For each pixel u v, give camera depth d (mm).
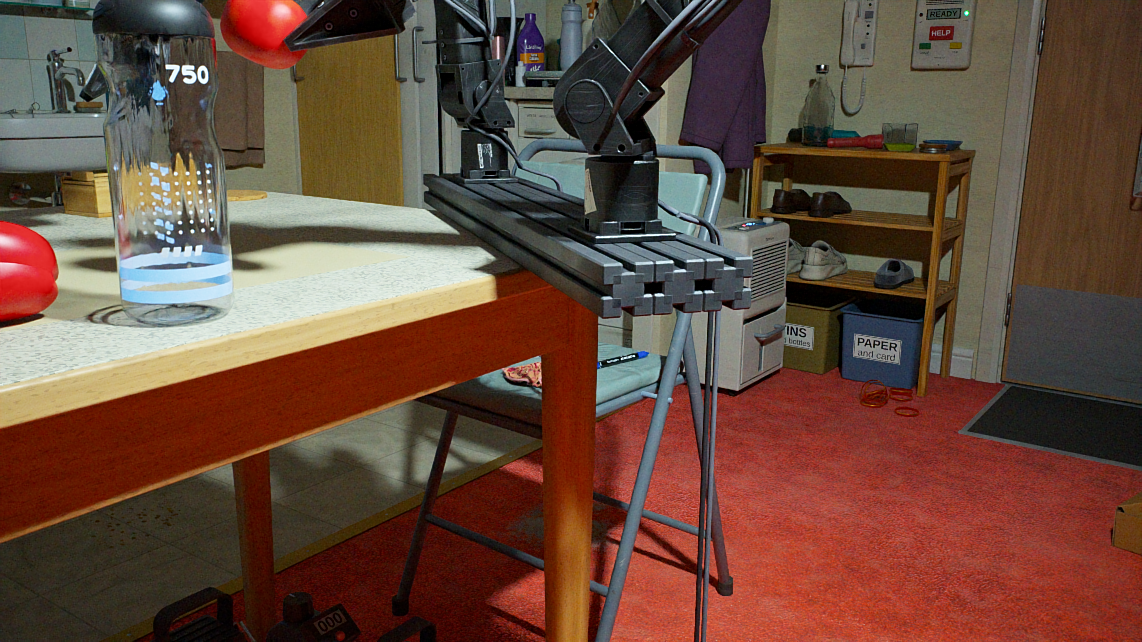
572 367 1076
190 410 699
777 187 3408
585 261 723
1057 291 2947
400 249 986
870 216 3083
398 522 2066
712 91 2781
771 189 3423
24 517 615
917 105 3085
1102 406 2864
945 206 2829
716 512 1703
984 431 2643
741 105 2833
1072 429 2668
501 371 1522
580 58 763
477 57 1199
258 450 753
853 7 3088
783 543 1990
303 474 2310
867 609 1744
